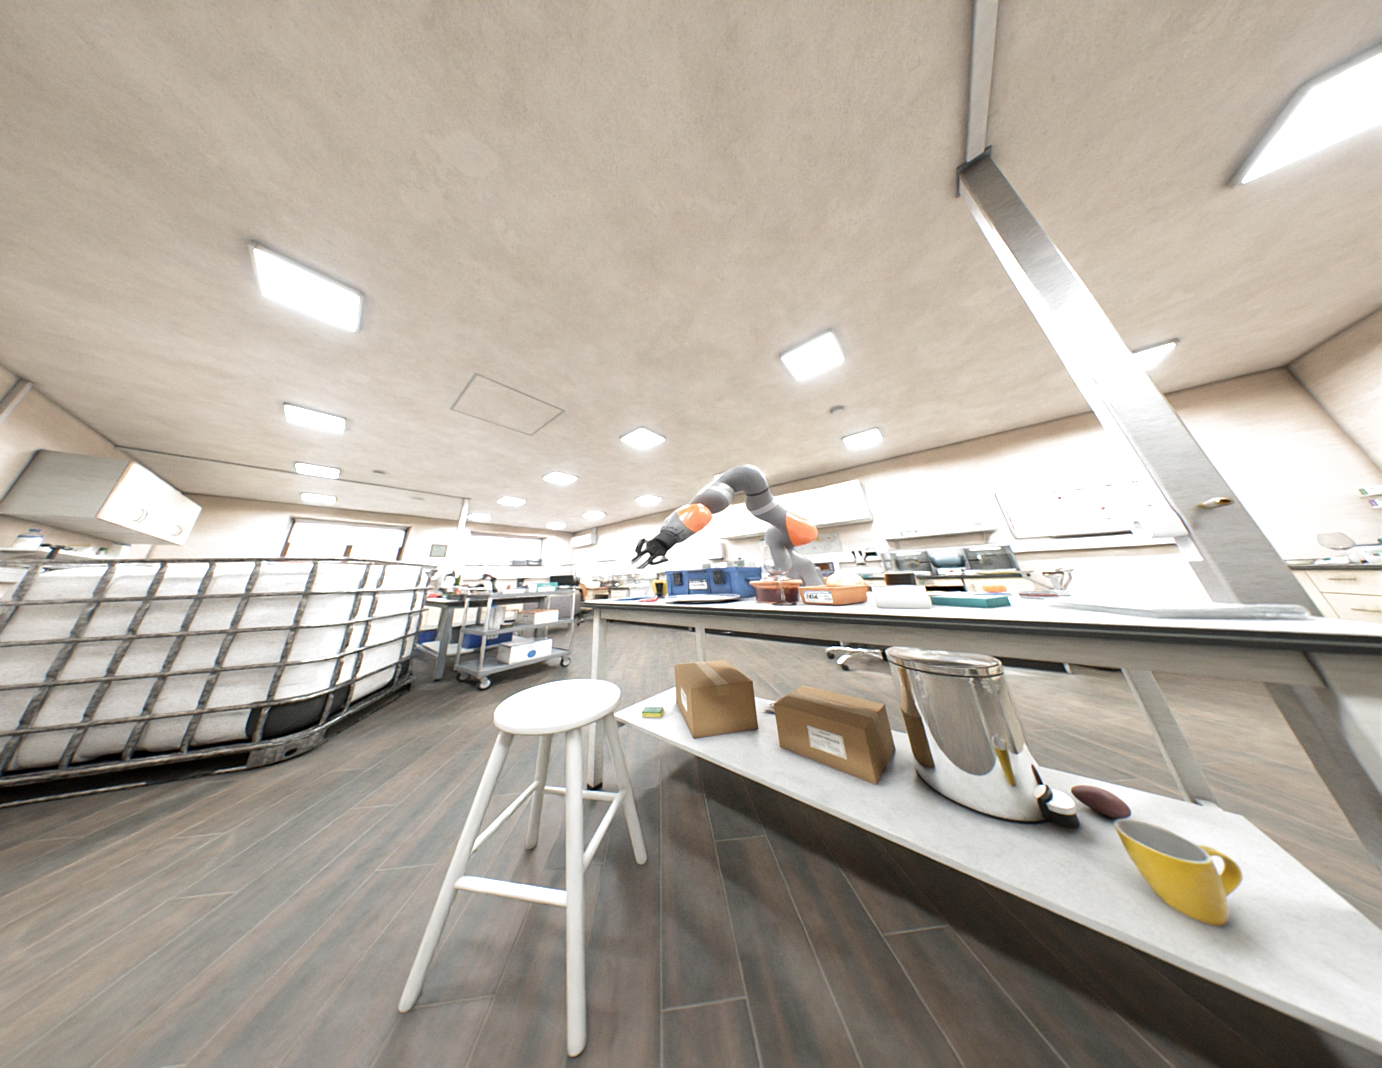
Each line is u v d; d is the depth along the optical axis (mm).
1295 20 744
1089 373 720
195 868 806
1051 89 839
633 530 6342
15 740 1121
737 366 1899
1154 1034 467
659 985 542
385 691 1901
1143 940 429
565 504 5097
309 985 559
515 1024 500
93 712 1193
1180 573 2165
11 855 868
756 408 2382
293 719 1366
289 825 944
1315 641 331
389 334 1572
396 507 4923
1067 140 940
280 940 633
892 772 807
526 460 3231
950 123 896
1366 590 1498
